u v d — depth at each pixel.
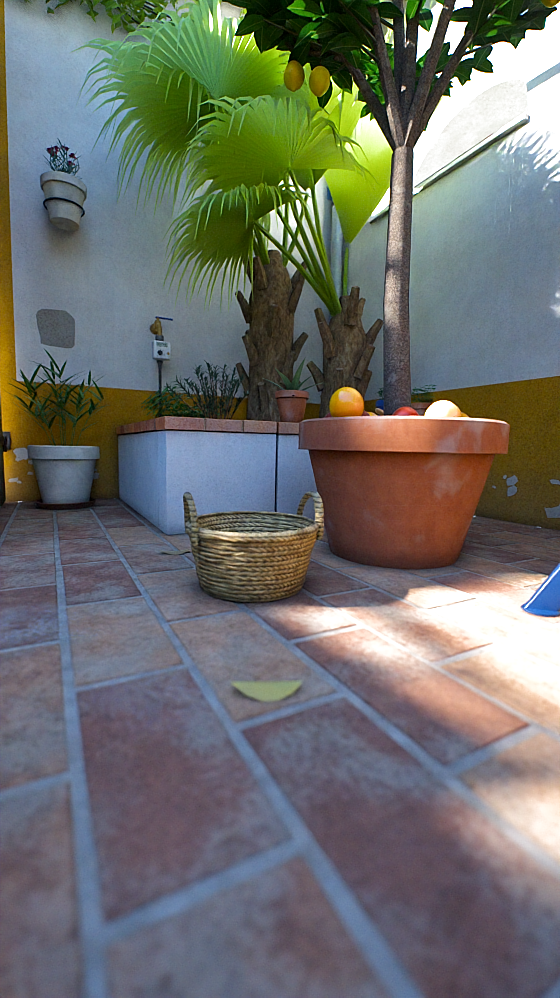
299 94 1.652
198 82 1.435
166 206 2.144
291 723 0.431
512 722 0.438
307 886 0.269
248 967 0.225
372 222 2.341
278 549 0.737
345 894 0.266
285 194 1.468
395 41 1.037
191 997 0.211
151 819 0.316
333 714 0.447
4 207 1.835
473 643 0.619
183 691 0.484
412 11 0.964
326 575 0.938
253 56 1.410
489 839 0.304
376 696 0.482
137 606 0.734
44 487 1.772
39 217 1.899
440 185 1.937
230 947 0.234
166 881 0.270
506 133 1.647
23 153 1.844
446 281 1.932
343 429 0.933
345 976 0.222
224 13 2.166
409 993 0.216
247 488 1.423
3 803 0.325
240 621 0.682
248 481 1.422
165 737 0.406
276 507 1.489
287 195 1.483
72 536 1.271
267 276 2.004
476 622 0.696
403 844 0.300
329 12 0.926
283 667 0.541
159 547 1.159
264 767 0.373
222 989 0.215
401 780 0.359
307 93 1.486
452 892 0.267
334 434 0.951
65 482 1.768
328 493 1.056
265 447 1.437
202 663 0.546
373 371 2.389
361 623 0.688
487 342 1.765
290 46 1.105
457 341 1.894
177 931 0.241
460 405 1.894
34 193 1.880
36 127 1.854
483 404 1.793
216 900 0.259
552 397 1.544
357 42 0.956
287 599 0.785
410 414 0.963
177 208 2.170
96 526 1.436
